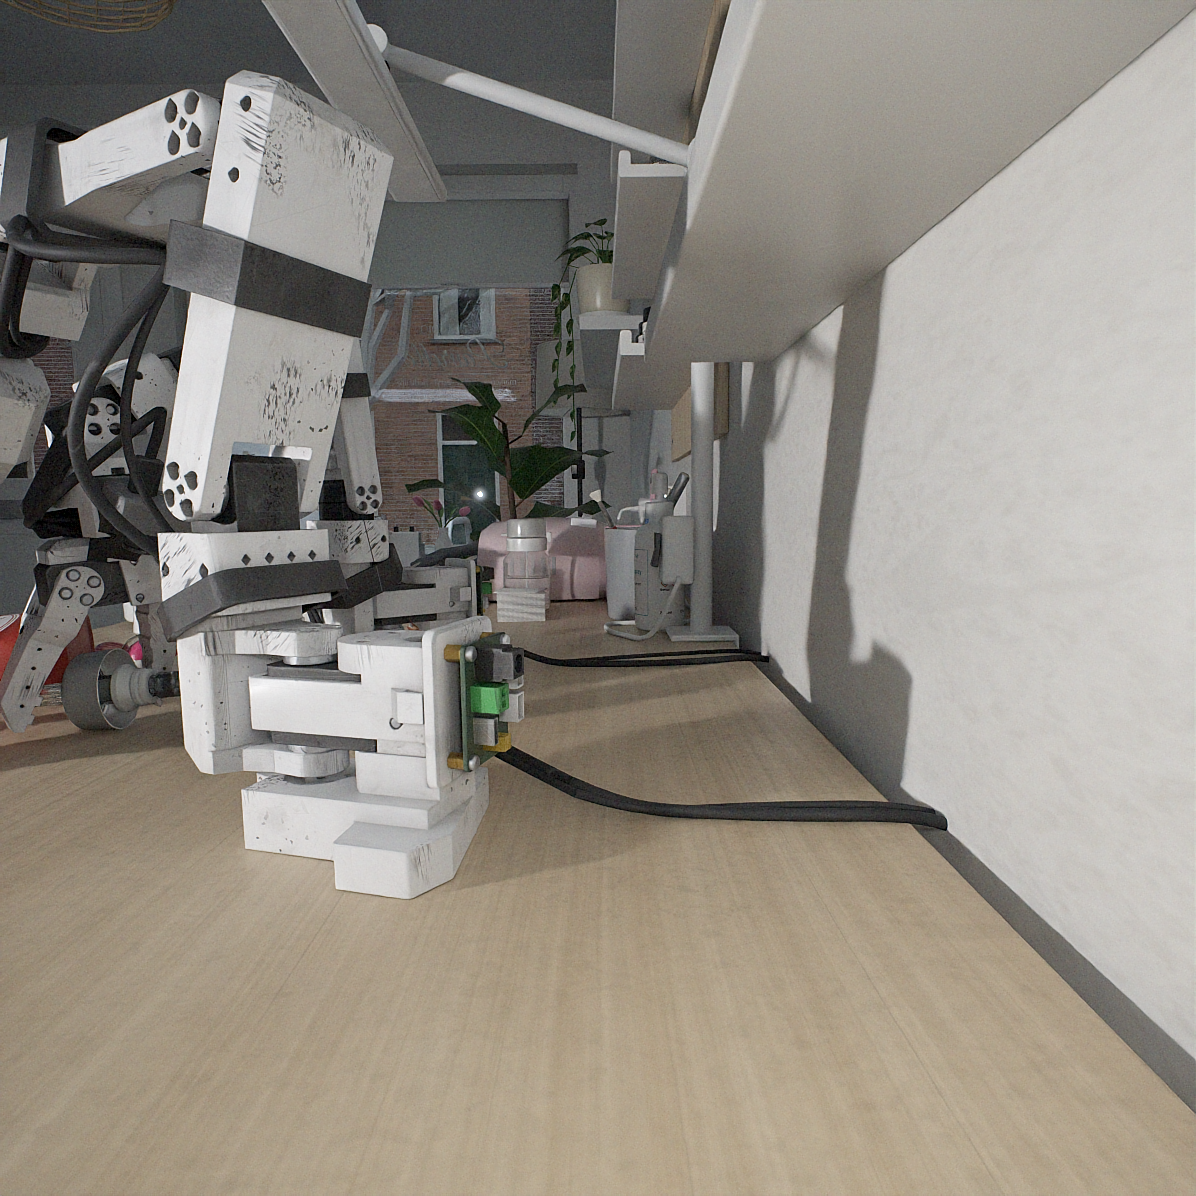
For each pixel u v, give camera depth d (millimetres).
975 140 242
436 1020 193
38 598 442
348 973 212
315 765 292
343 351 304
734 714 471
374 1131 158
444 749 267
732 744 412
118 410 428
